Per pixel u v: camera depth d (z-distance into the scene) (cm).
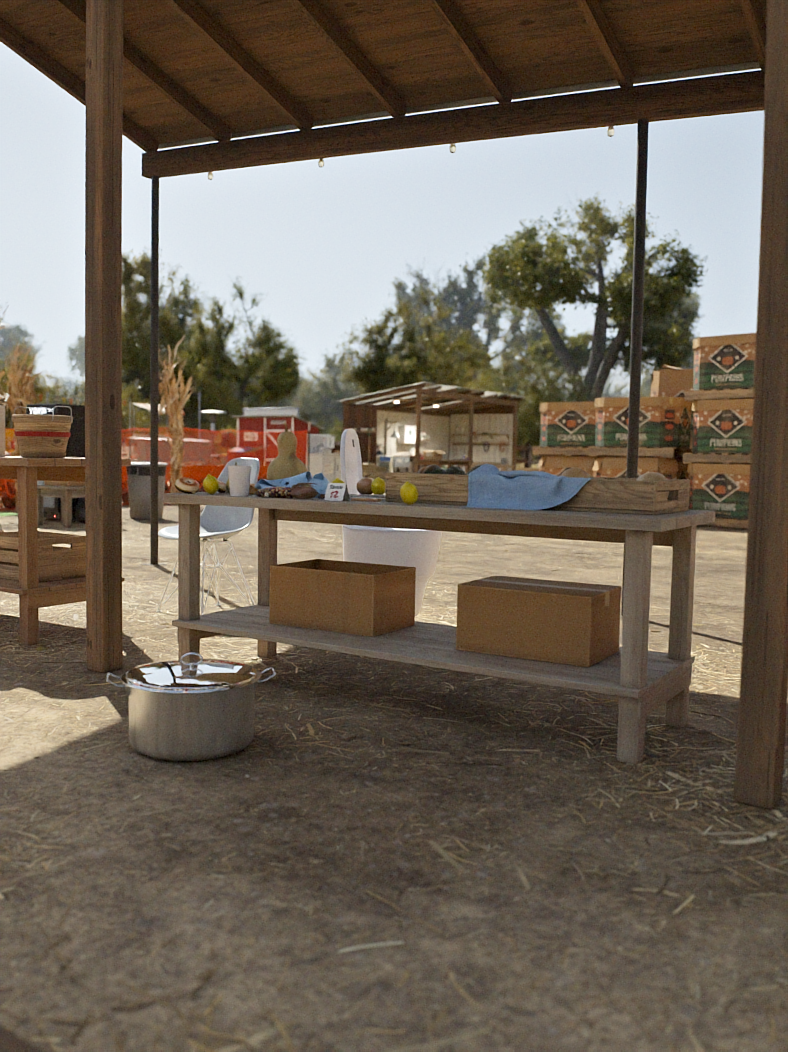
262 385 4997.0
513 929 172.1
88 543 365.1
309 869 195.8
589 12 454.5
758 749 233.8
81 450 1145.7
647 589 265.2
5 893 181.6
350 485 472.3
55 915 173.5
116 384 362.0
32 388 1274.1
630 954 163.7
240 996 148.9
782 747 236.5
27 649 405.5
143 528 1052.5
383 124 581.9
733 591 627.9
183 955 160.8
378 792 241.8
